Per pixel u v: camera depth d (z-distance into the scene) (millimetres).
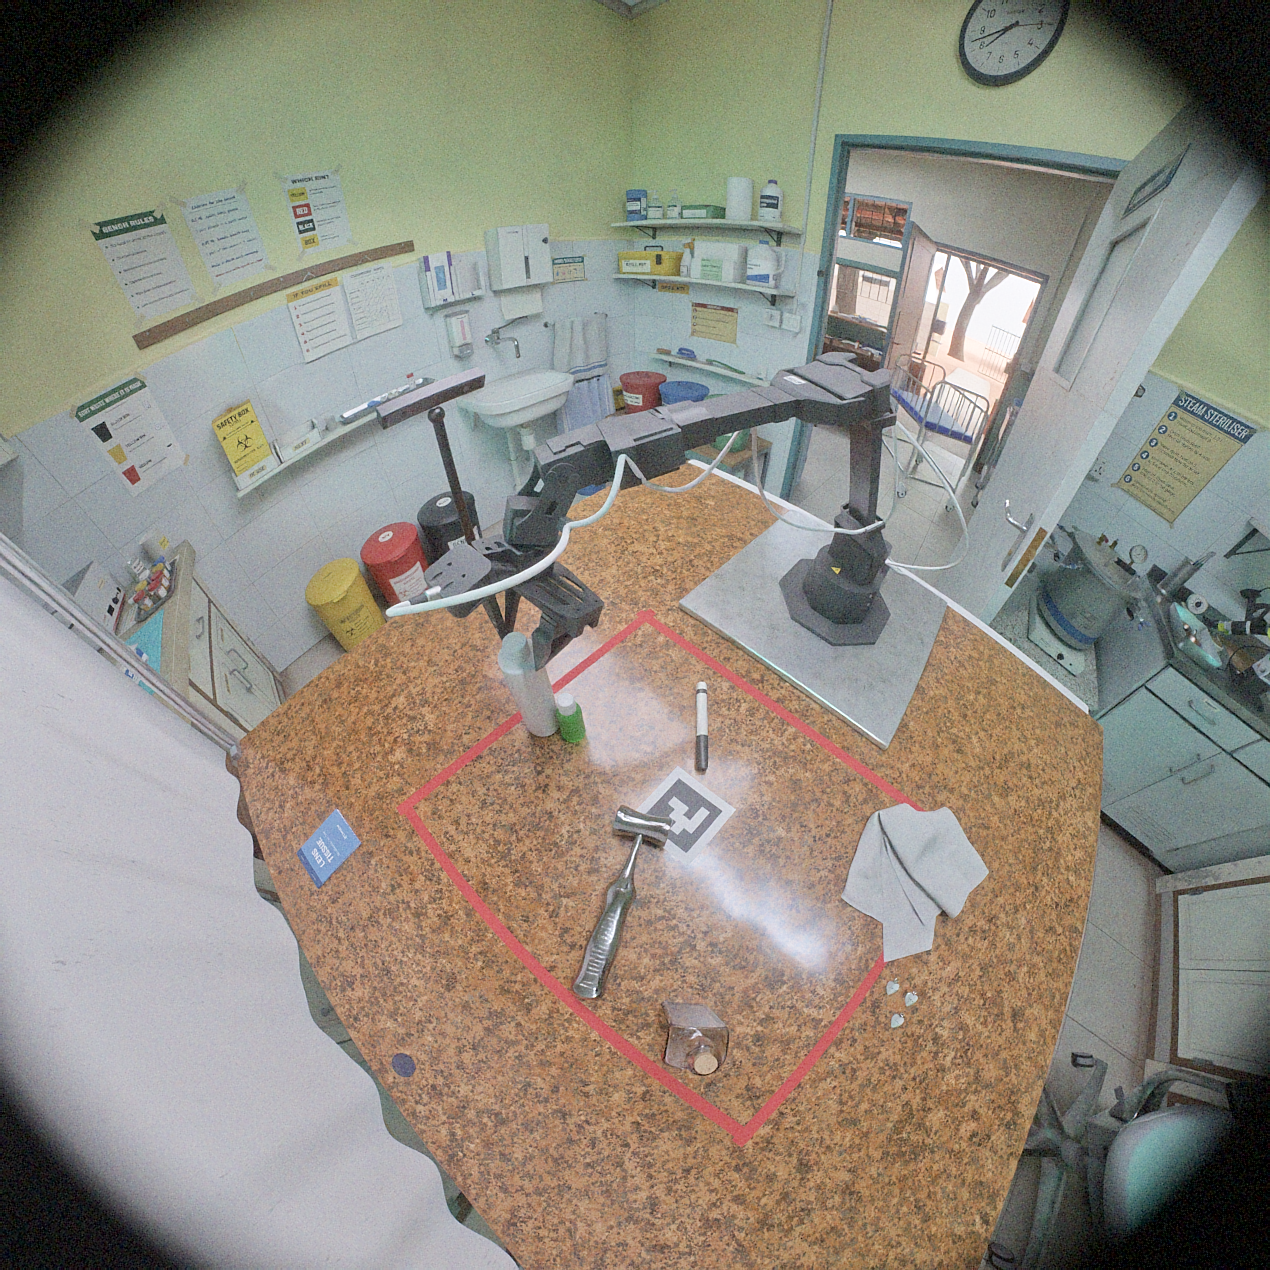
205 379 795
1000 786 469
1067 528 1102
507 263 1297
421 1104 237
